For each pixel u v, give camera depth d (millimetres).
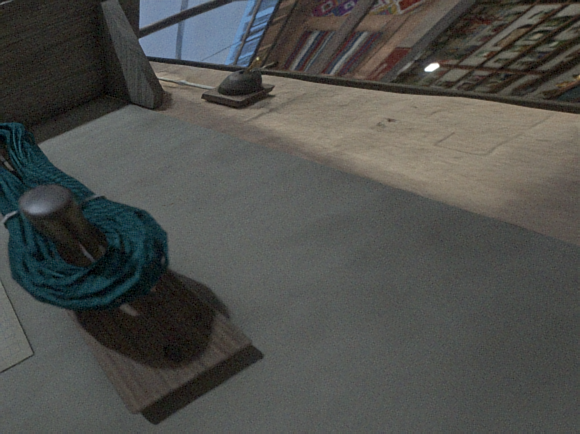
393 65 2957
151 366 132
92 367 157
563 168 178
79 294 98
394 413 115
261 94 323
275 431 120
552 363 115
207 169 256
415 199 183
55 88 391
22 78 354
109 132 355
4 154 241
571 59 2868
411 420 113
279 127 280
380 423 114
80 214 102
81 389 150
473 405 112
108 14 311
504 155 194
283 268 171
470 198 176
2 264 232
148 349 138
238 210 213
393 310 141
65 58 358
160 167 276
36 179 169
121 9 308
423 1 2489
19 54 325
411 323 136
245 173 240
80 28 333
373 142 234
